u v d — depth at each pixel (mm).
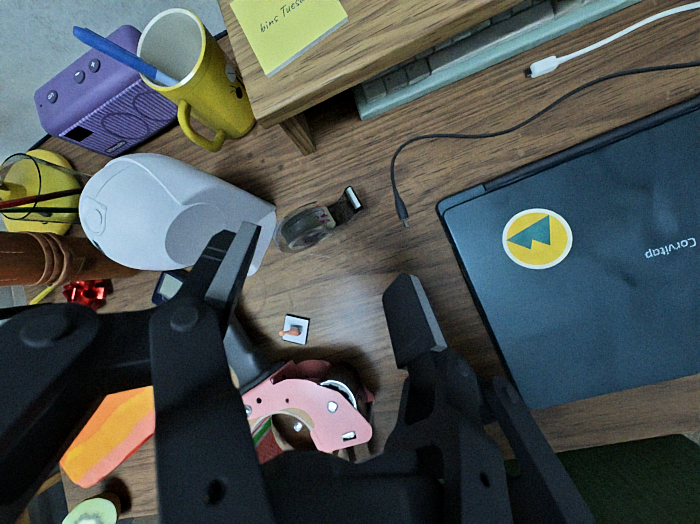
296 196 285
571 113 228
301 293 281
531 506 60
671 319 192
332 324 272
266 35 183
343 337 269
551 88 232
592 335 203
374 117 268
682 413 205
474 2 155
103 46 192
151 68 216
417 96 252
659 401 208
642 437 210
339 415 206
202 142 249
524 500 61
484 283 222
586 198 207
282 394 217
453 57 230
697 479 200
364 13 171
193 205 178
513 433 67
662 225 195
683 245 192
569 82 229
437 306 249
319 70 177
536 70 228
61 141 371
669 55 213
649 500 199
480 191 230
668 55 213
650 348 195
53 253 237
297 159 286
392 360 257
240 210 230
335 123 277
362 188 269
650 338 195
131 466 327
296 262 283
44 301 370
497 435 234
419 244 254
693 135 192
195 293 58
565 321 208
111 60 244
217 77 226
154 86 215
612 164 203
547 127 231
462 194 234
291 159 288
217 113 252
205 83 220
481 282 222
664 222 195
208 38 210
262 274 292
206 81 219
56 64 313
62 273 246
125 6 281
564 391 206
